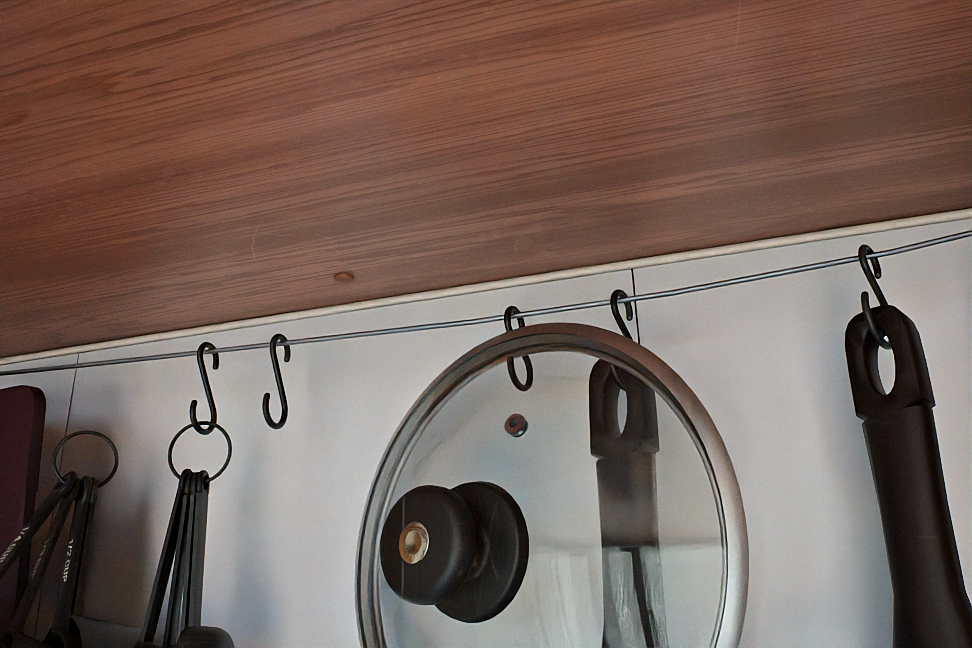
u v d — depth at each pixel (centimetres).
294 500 53.3
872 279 39.8
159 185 43.3
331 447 53.9
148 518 56.0
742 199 45.9
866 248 40.3
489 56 35.1
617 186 44.5
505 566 35.4
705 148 41.5
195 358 59.6
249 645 50.7
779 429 46.3
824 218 48.0
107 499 57.5
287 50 34.4
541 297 53.5
